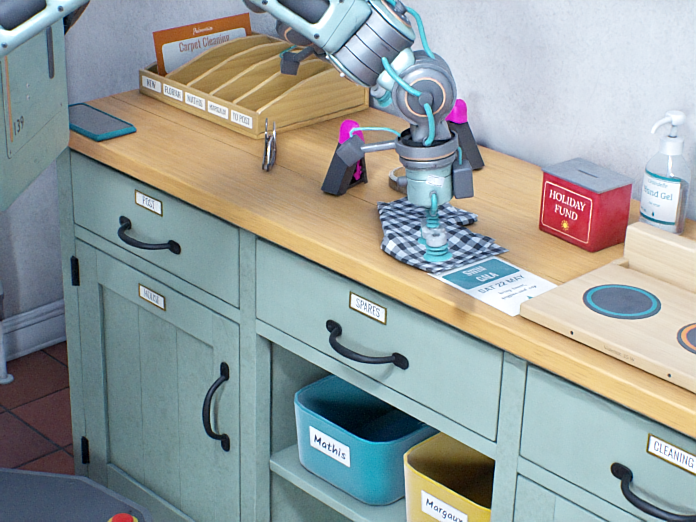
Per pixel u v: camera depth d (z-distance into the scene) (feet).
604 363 5.184
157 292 7.273
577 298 5.522
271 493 7.267
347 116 7.637
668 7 6.333
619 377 5.094
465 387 5.794
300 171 6.868
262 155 7.054
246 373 6.898
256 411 6.940
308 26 4.871
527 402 5.560
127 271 7.427
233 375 6.978
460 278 5.802
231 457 7.188
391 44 4.910
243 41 8.013
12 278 10.348
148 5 9.150
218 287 6.867
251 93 7.401
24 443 9.470
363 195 6.609
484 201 6.584
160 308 7.280
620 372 5.125
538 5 6.859
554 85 6.921
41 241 10.425
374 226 6.279
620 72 6.617
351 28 4.886
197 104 7.534
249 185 6.682
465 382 5.786
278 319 6.587
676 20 6.321
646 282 5.673
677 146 6.132
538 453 5.593
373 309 6.075
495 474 5.810
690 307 5.478
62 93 6.151
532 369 5.492
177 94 7.639
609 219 6.070
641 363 5.118
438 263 5.911
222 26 8.096
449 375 5.844
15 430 9.616
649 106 6.551
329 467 6.878
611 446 5.304
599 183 6.034
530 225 6.340
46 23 4.797
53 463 9.259
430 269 5.821
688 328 5.298
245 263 6.661
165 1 9.007
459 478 6.877
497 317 5.499
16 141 5.634
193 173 6.803
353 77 4.953
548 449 5.547
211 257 6.841
